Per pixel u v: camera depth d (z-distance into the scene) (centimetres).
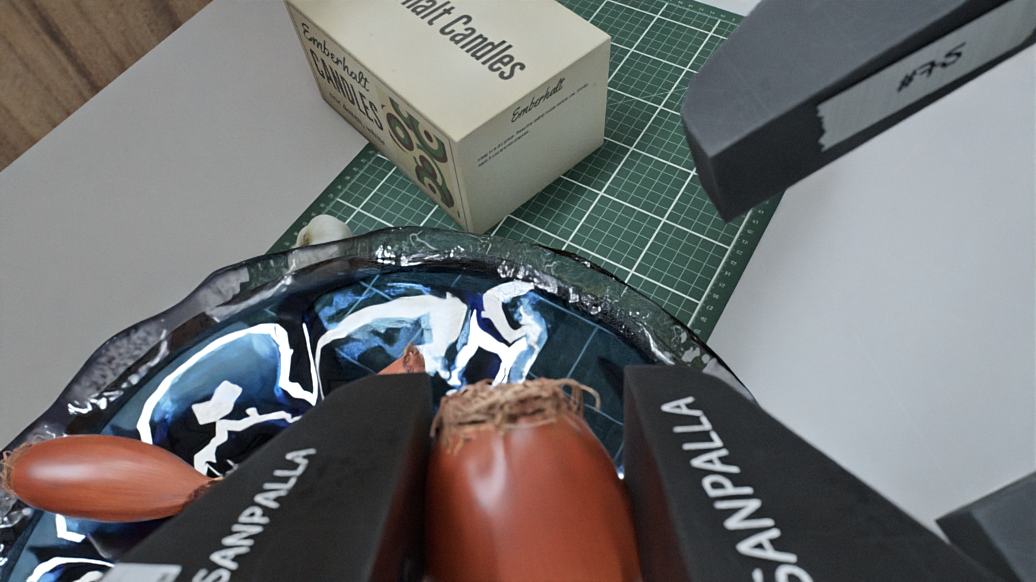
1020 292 43.5
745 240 46.5
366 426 10.1
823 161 12.2
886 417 39.8
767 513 7.9
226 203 51.1
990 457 38.3
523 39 43.4
